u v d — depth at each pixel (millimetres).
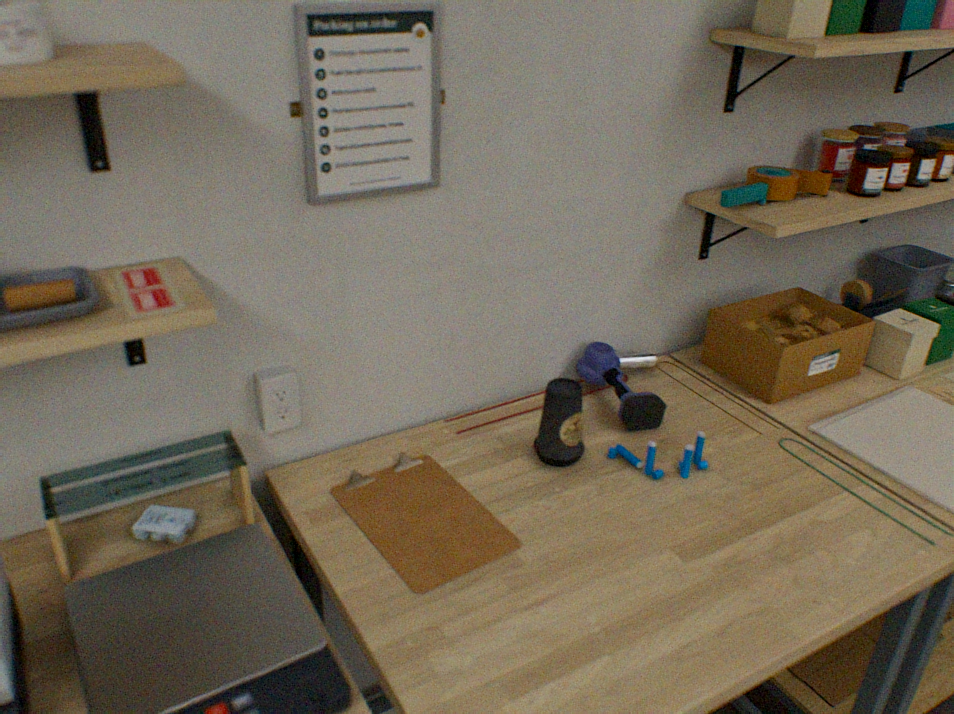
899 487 1525
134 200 1218
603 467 1557
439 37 1334
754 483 1525
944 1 1700
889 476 1553
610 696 1097
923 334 1849
